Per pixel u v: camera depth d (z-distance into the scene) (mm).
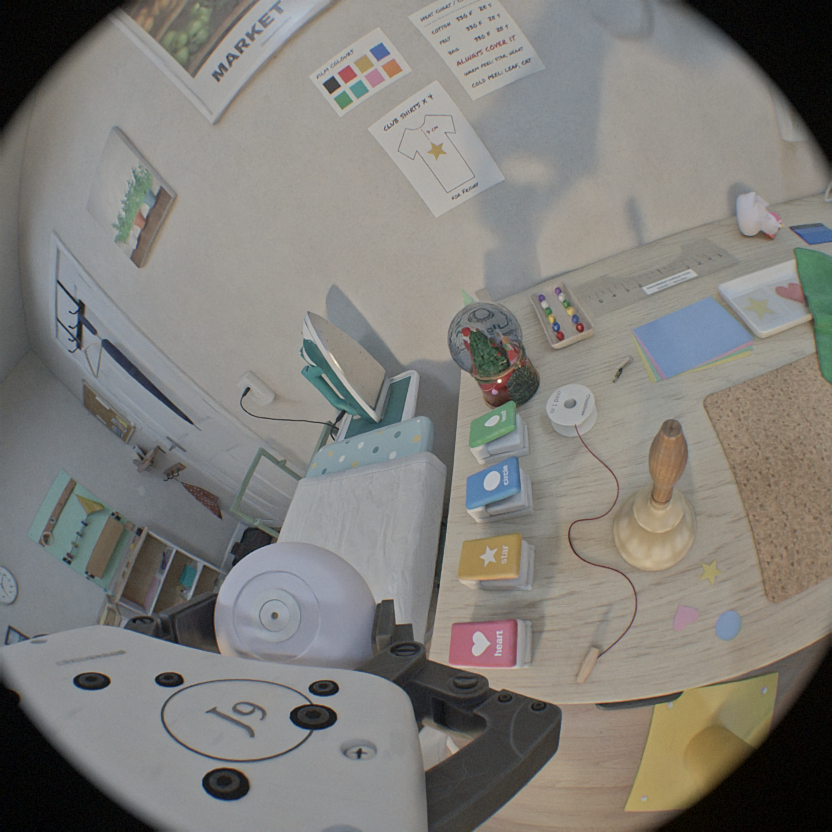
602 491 271
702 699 356
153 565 1648
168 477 1806
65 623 909
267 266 644
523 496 295
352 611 103
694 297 315
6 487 855
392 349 774
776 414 168
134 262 632
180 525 1967
